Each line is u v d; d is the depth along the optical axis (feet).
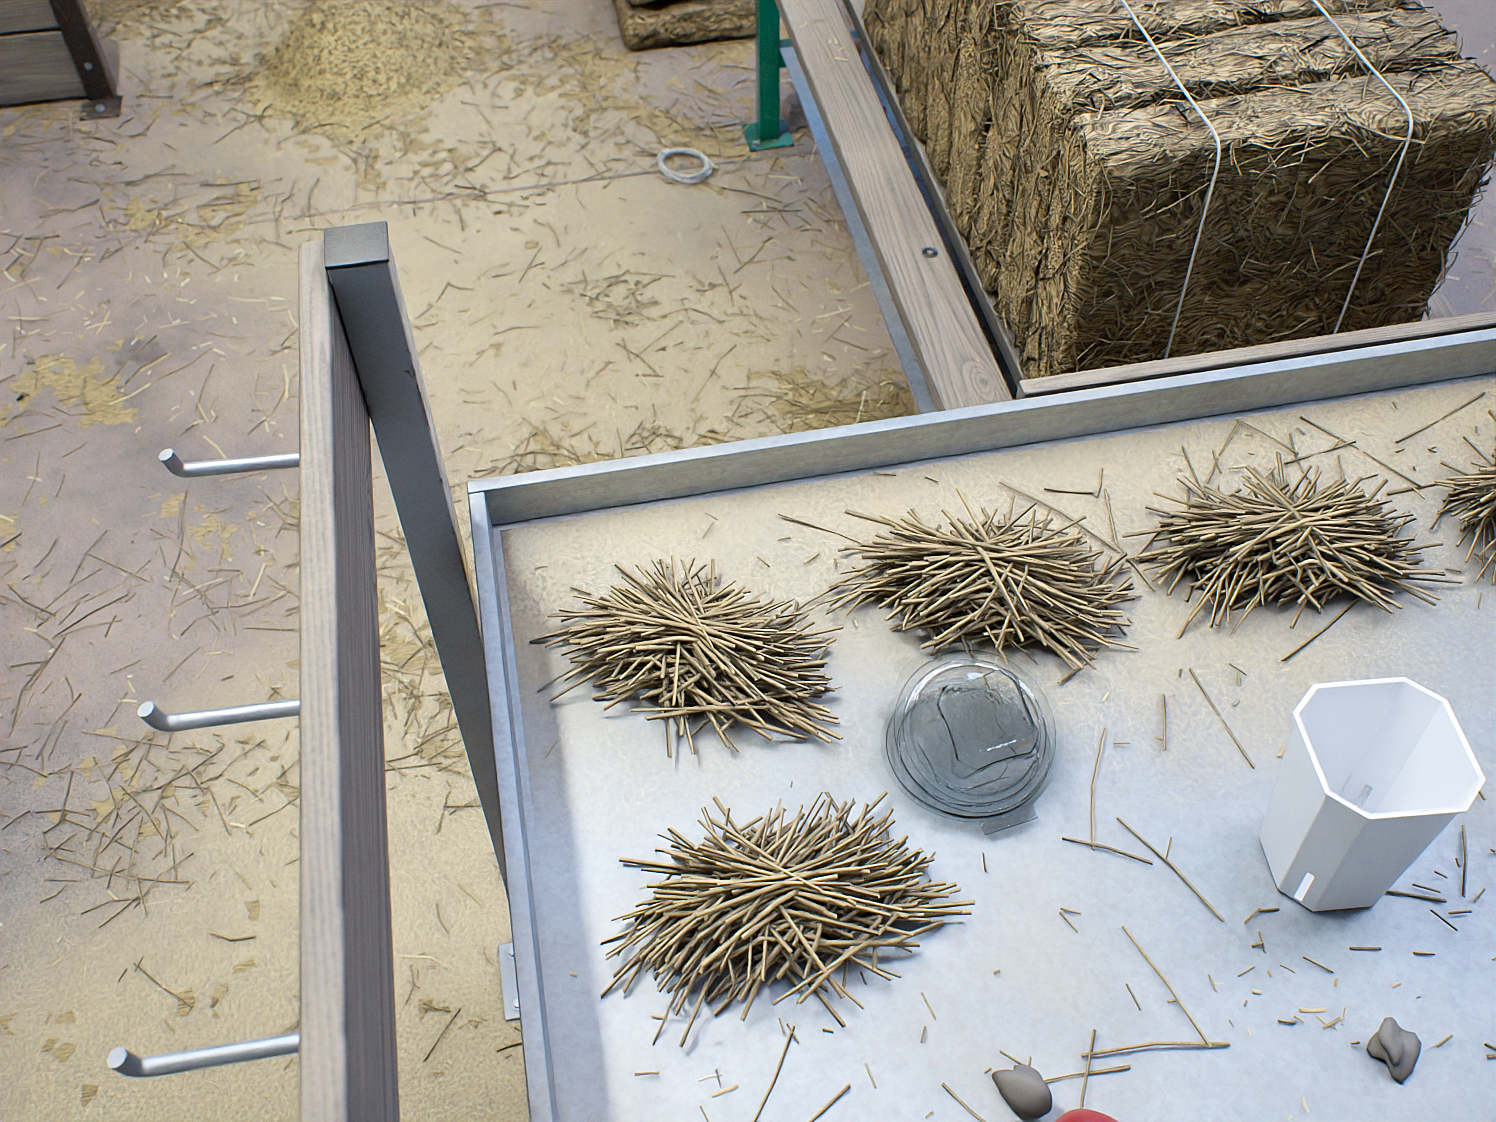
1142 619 3.901
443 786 6.657
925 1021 3.210
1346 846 3.100
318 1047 2.145
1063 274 5.190
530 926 3.205
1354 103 4.959
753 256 9.023
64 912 6.291
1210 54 5.184
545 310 8.737
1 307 8.802
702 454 4.107
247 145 9.842
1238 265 5.235
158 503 7.789
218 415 8.207
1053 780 3.592
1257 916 3.357
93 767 6.723
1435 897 3.383
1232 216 5.089
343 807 2.414
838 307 8.707
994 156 5.740
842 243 9.102
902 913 3.299
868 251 7.990
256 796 6.638
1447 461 4.250
